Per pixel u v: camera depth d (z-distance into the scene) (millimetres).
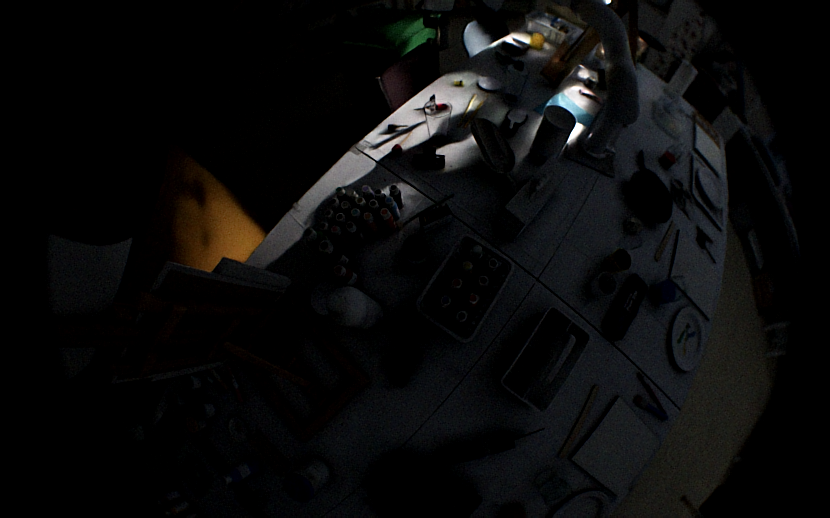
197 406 572
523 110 886
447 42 2063
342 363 644
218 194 977
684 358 565
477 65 989
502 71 969
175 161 713
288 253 776
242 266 428
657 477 911
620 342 620
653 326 619
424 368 652
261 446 595
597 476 495
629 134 838
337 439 606
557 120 639
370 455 589
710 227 687
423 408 621
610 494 470
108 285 170
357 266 746
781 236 852
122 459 789
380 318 668
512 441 544
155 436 587
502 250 729
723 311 1181
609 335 631
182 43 1956
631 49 548
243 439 602
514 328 664
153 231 598
